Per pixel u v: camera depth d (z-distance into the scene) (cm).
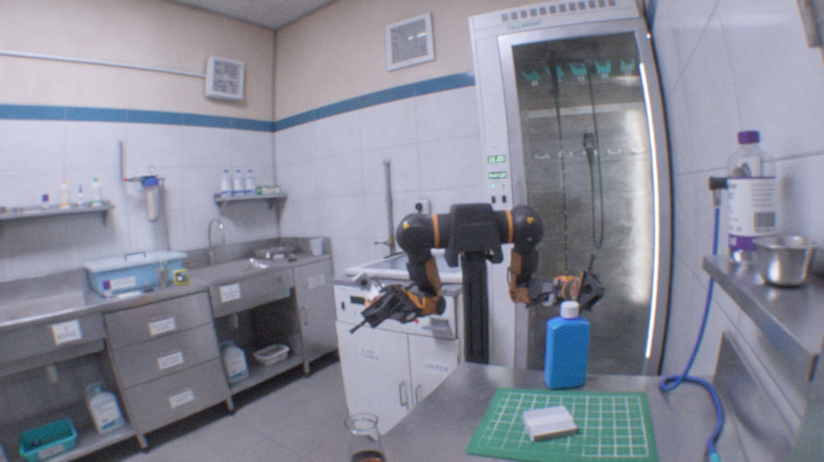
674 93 98.9
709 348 63.2
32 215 121.9
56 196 144.4
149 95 198.9
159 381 149.7
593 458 41.4
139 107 193.1
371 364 168.7
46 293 134.8
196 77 231.4
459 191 220.8
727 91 49.3
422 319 152.0
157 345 152.5
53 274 140.0
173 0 201.3
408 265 102.3
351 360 175.1
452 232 96.2
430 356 151.7
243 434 170.2
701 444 36.5
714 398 45.4
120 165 180.9
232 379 200.9
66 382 137.5
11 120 115.8
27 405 112.7
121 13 168.7
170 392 153.3
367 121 250.3
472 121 212.6
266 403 208.5
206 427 171.2
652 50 125.7
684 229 102.3
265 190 277.3
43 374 125.7
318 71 271.6
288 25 287.8
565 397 60.3
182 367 163.7
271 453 155.9
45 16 123.0
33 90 125.6
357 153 256.7
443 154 224.0
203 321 179.8
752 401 33.2
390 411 166.0
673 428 42.7
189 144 230.6
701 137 73.3
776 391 28.7
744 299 24.1
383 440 53.3
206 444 154.7
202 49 232.8
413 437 53.9
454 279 153.0
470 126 213.6
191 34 222.1
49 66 132.1
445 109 220.6
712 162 65.8
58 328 106.0
